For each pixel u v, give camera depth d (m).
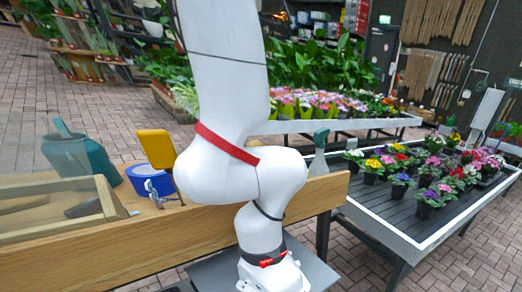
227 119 0.340
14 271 0.355
